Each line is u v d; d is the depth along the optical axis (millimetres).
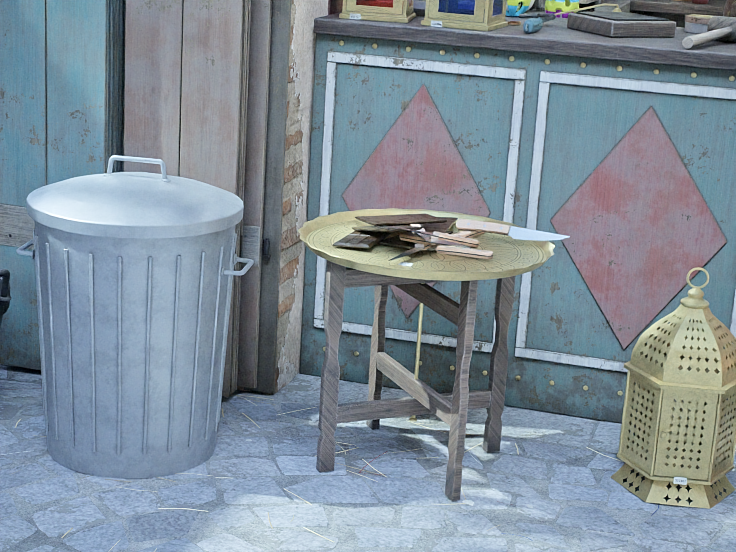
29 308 3207
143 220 2582
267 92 3032
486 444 2961
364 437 3013
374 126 3163
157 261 2611
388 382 3300
